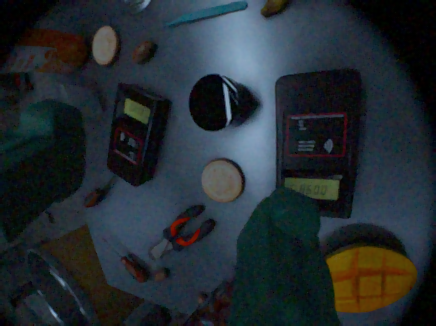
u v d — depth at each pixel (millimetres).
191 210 326
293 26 203
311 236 58
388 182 205
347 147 193
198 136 297
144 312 1729
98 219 488
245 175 282
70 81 395
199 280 386
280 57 219
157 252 394
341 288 228
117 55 319
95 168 434
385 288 203
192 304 418
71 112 62
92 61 351
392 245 218
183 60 273
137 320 1649
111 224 467
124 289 533
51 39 283
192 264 381
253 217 69
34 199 55
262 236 55
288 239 55
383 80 180
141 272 445
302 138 211
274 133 248
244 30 227
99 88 362
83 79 375
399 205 205
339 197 212
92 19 324
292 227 58
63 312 916
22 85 1948
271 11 200
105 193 443
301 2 190
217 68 256
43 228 3024
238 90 211
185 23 256
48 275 833
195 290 400
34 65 299
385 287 203
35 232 3287
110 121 372
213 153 294
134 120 313
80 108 333
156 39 282
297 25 201
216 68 257
